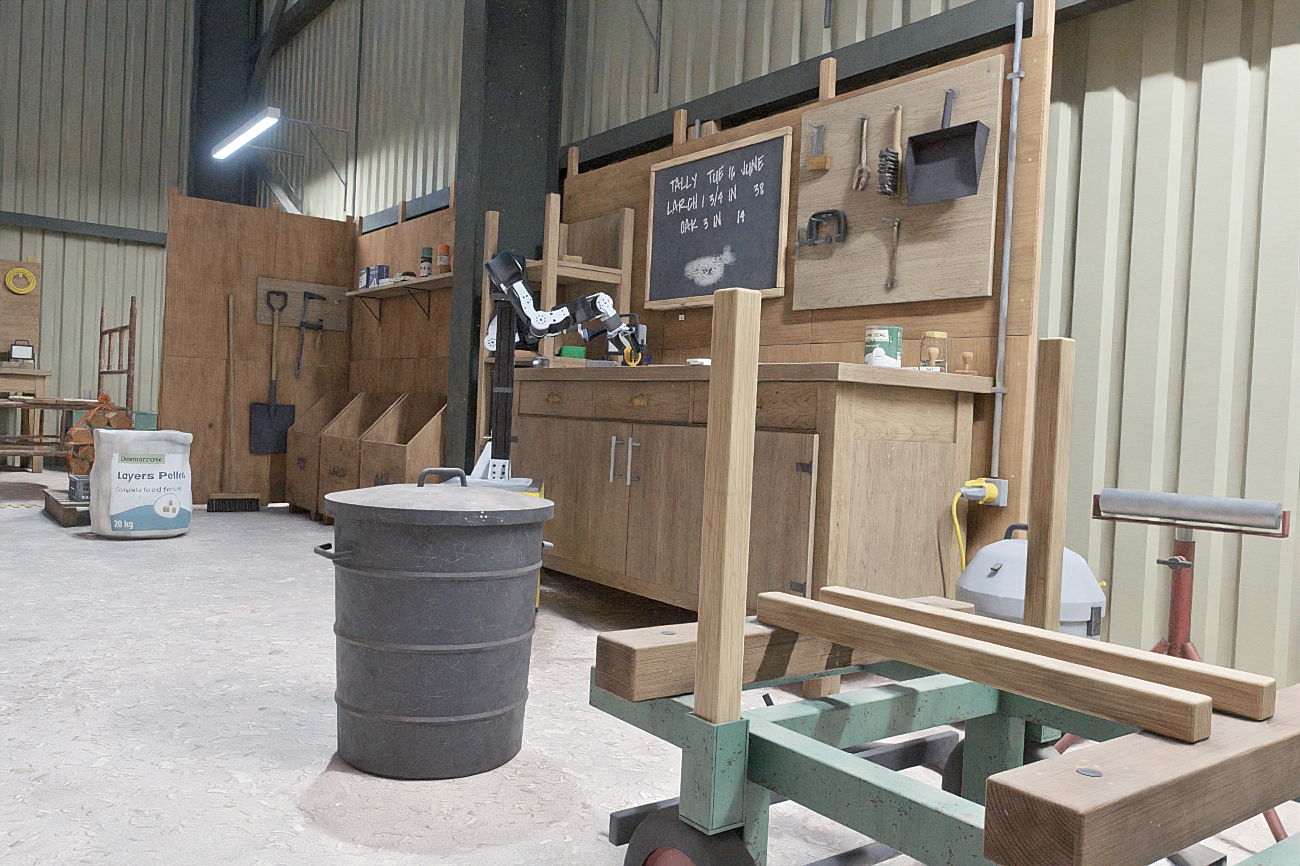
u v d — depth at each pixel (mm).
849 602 1494
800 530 2627
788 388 2710
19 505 5971
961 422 2879
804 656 1452
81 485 5247
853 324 3346
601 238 4567
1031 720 1484
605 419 3411
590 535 3423
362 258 6765
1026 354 2828
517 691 2034
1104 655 1191
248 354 6496
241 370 6475
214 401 6385
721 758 1145
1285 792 1019
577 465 3500
